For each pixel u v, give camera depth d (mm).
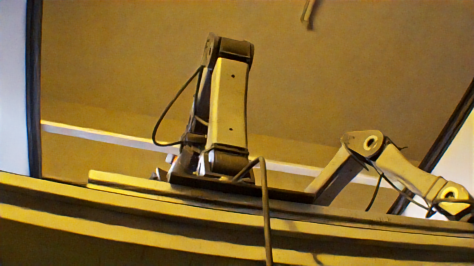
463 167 1583
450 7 2796
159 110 3316
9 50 1238
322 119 3382
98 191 588
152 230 580
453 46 2983
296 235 621
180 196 636
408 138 3510
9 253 657
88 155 2975
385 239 640
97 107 3290
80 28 2887
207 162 776
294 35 2948
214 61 986
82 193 579
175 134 3281
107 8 2805
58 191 572
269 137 3469
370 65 3090
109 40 2950
